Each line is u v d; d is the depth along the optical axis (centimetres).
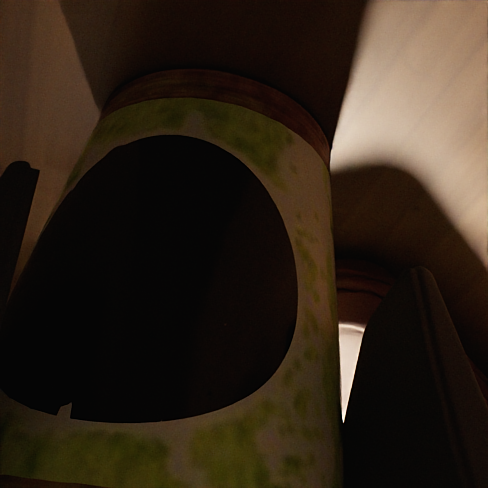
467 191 12.8
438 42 10.3
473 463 8.0
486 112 11.3
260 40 10.8
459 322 16.4
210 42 10.9
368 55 10.7
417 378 8.9
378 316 10.2
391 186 13.0
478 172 12.4
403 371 9.3
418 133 11.9
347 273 14.1
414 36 10.3
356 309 13.9
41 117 12.7
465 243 14.0
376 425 9.6
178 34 10.9
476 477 7.9
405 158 12.4
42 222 15.4
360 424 10.0
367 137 12.1
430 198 13.1
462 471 7.9
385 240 14.3
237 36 10.8
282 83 11.4
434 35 10.3
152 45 11.1
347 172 12.9
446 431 8.2
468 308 15.9
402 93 11.2
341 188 13.2
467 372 8.8
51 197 14.6
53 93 12.2
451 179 12.6
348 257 14.9
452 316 16.2
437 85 11.0
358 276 14.0
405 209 13.5
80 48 11.3
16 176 8.5
